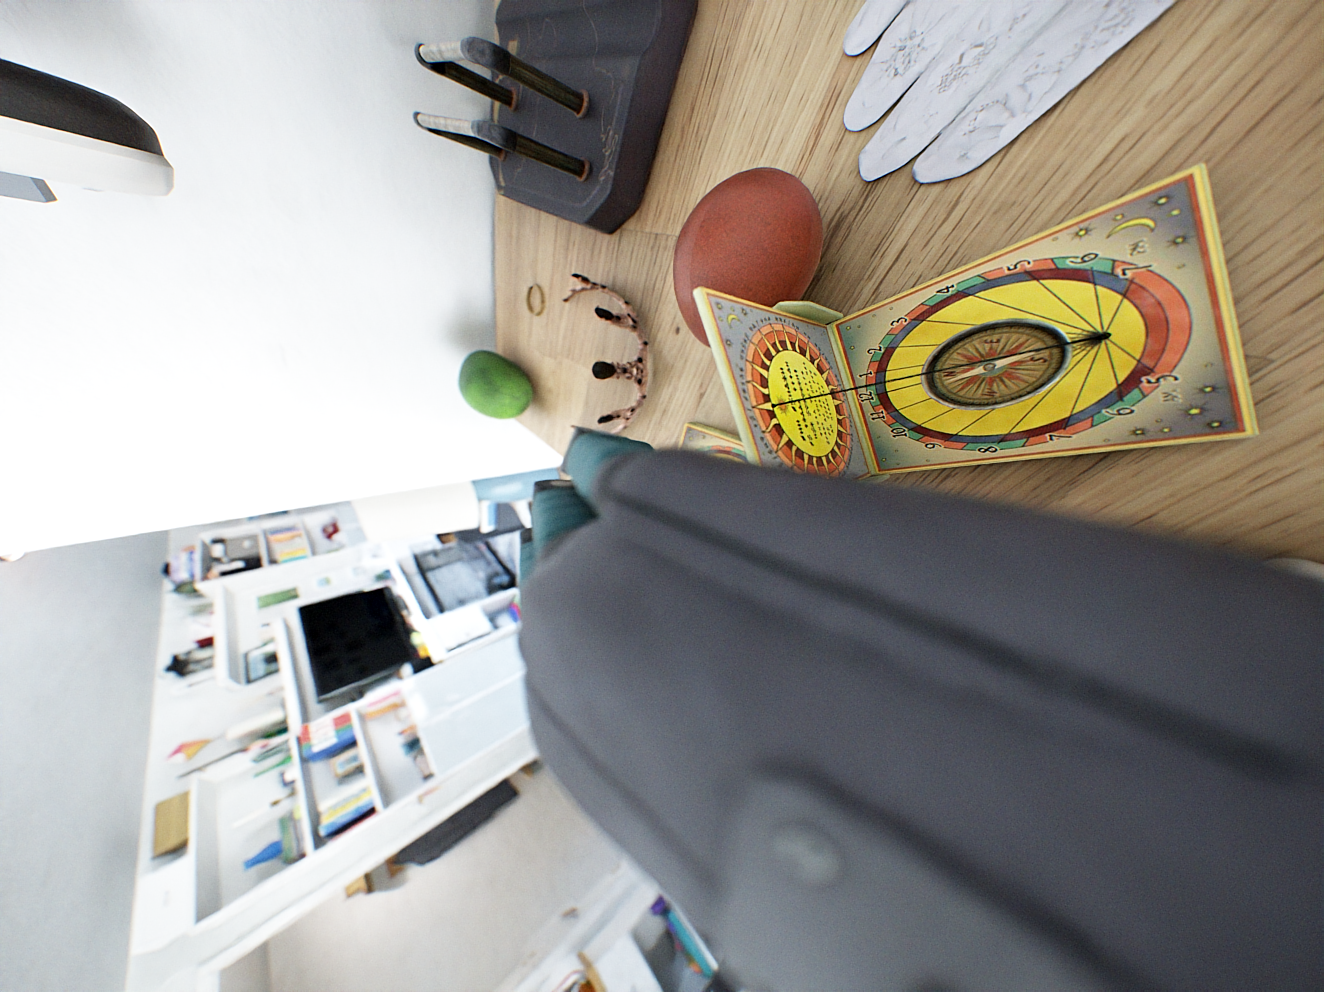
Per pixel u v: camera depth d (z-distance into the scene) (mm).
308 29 234
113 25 201
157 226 254
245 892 1815
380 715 2531
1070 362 113
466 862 2980
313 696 2602
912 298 135
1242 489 103
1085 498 125
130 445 326
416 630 3067
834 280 159
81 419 298
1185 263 94
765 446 108
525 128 238
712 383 222
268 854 1837
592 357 300
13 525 320
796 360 132
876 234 144
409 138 291
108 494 342
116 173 135
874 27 125
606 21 179
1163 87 93
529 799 3401
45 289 247
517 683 2712
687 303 156
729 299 108
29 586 1887
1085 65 98
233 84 233
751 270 134
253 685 2587
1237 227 92
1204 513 109
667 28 164
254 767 2211
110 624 2310
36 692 1701
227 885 1822
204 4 211
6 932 1270
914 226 135
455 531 1519
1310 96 81
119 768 1952
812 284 165
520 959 2627
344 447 433
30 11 188
